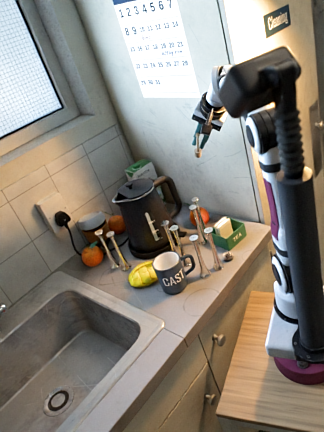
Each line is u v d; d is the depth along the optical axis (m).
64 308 1.185
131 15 1.072
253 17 0.998
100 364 1.114
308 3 1.238
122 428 0.791
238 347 0.990
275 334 0.781
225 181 1.237
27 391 1.085
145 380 0.844
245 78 0.465
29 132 1.216
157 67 1.127
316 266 0.606
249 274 1.188
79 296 1.151
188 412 1.033
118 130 1.382
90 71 1.263
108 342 1.178
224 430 0.896
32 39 1.191
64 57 1.227
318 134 1.481
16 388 1.085
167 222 1.105
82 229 1.253
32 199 1.163
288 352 0.754
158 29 1.046
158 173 1.427
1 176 1.086
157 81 1.159
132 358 0.896
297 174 0.523
